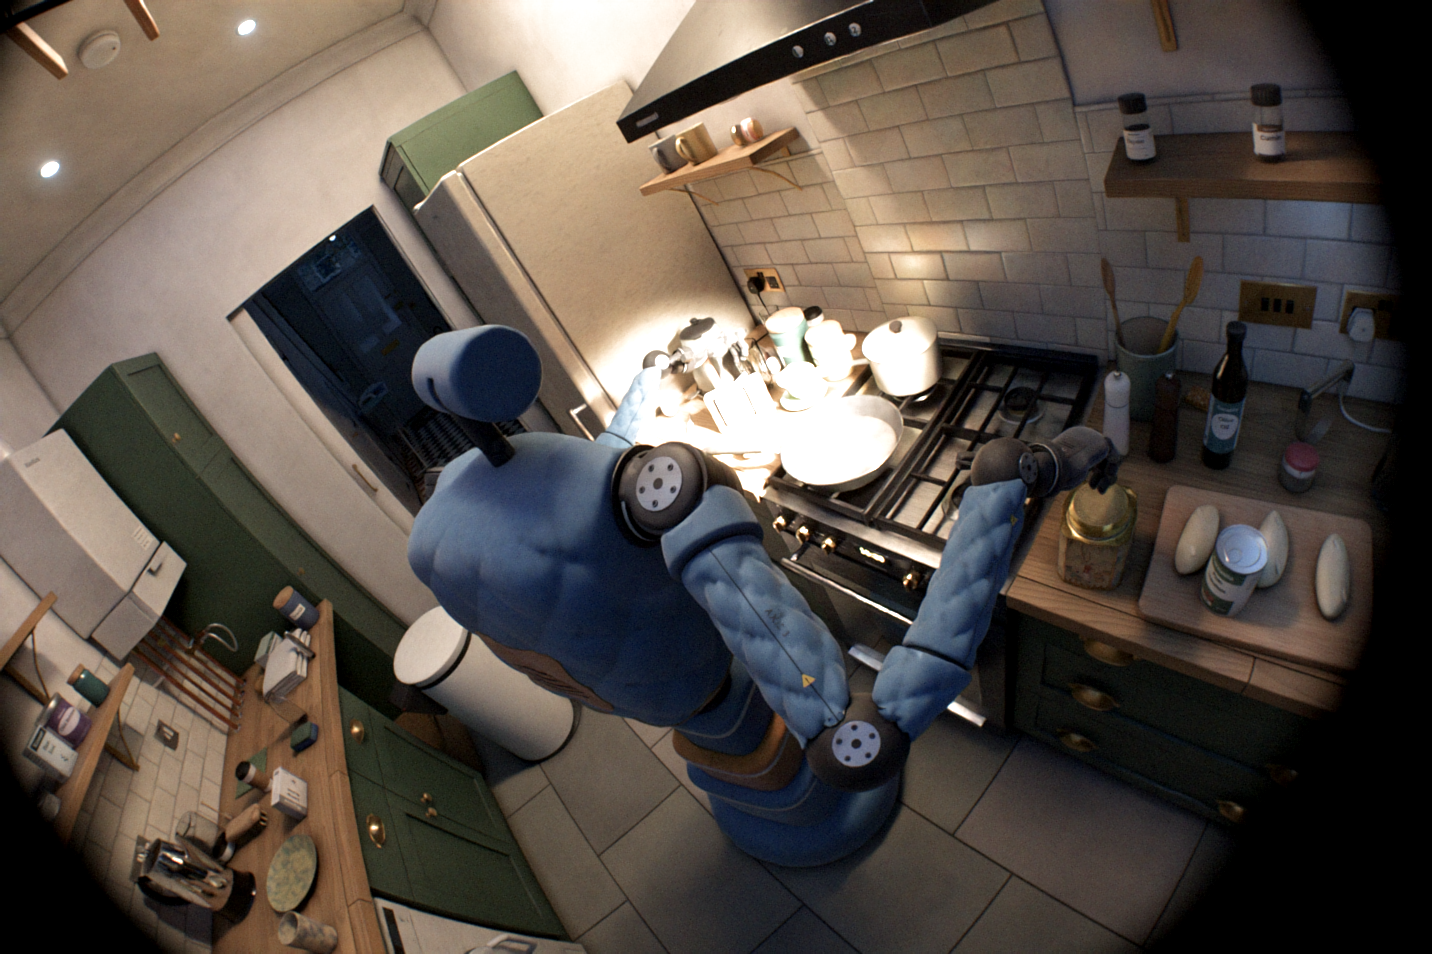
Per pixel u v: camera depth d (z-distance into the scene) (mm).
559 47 1575
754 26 592
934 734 1235
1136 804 739
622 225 1540
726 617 468
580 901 1213
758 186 1406
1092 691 680
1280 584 382
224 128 1673
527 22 1585
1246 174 380
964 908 783
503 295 1495
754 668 434
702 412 1574
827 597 1310
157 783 835
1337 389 467
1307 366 509
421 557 664
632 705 625
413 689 1495
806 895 1004
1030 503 754
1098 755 801
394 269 6392
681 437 1521
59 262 1330
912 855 971
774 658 425
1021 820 893
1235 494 527
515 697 1687
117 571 1045
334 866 727
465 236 1399
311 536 2179
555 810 1561
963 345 1177
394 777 1197
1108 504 561
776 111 1185
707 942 979
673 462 564
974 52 730
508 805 1642
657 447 595
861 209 1197
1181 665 438
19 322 1254
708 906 1079
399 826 1002
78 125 906
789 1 542
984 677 916
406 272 6486
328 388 4048
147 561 1228
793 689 403
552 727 1779
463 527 617
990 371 1105
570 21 1442
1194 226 595
